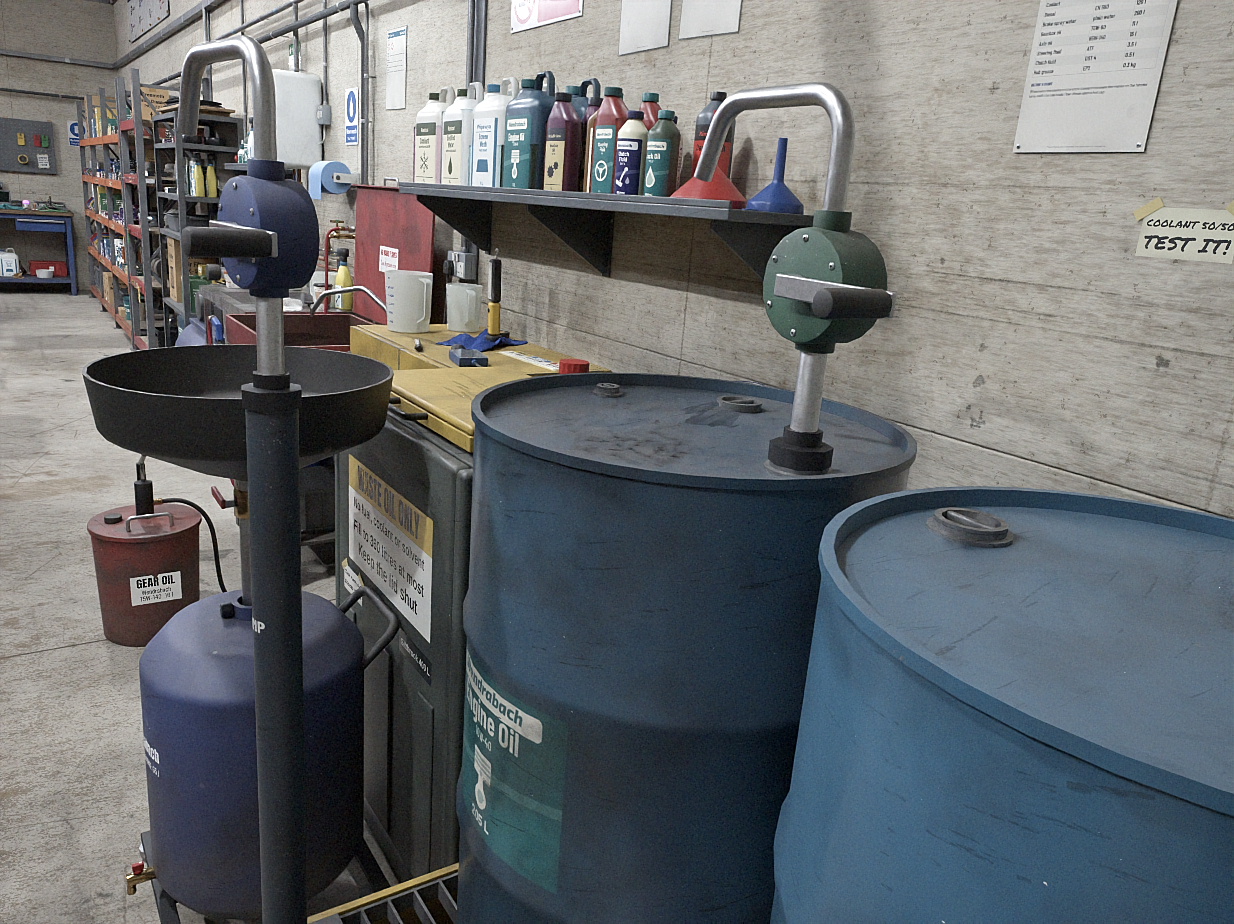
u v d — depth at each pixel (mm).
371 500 1863
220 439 1366
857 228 1764
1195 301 1279
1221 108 1231
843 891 664
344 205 4273
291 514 1103
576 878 1090
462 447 1587
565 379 1411
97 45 10301
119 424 1387
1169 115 1286
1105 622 688
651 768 1027
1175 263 1296
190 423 1352
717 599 969
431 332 2936
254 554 1107
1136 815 484
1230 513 1266
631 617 984
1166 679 605
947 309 1613
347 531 2022
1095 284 1393
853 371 1804
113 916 1805
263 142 991
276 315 1043
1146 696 580
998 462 1556
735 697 1005
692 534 949
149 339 6658
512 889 1143
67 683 2602
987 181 1527
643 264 2354
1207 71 1242
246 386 1066
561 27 2579
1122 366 1370
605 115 2021
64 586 3198
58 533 3652
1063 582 762
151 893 1869
